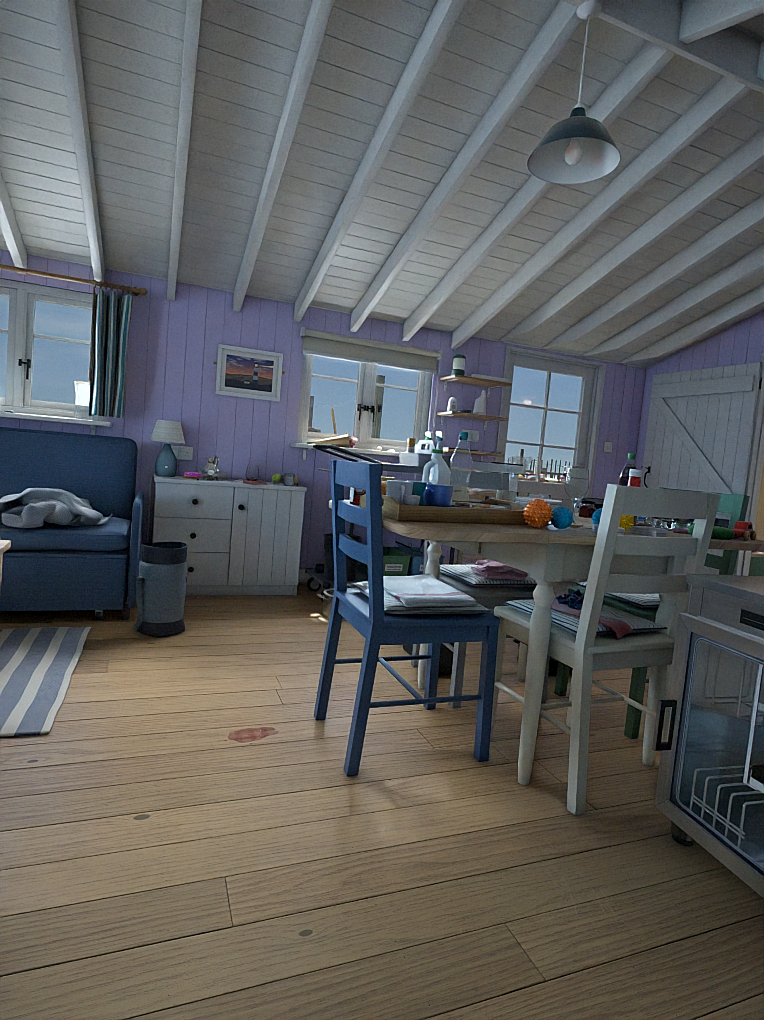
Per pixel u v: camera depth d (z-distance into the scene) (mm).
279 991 983
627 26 1967
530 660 1675
